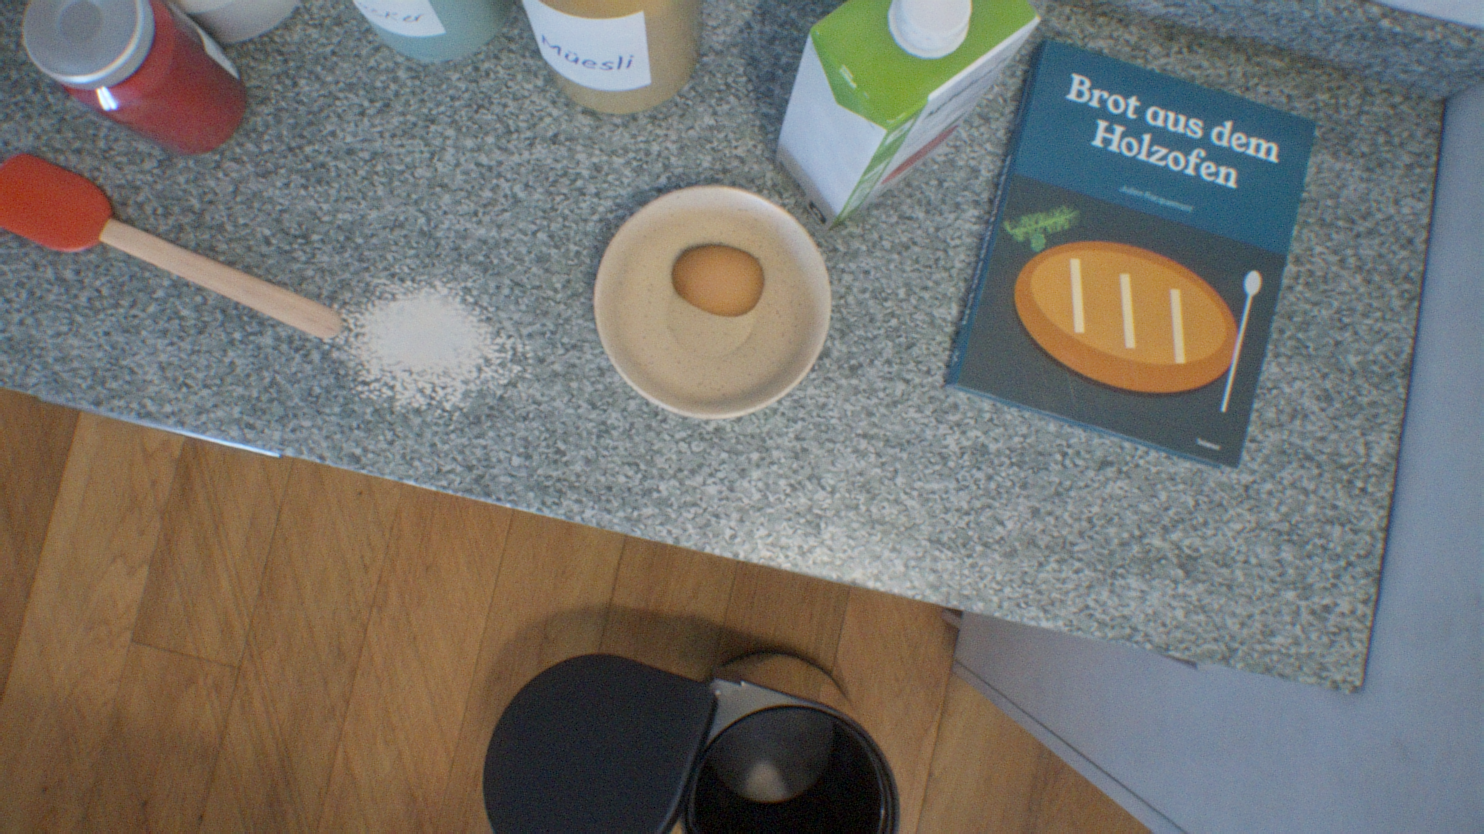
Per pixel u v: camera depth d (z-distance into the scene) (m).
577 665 1.160
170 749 1.444
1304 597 0.564
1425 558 0.536
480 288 0.584
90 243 0.580
